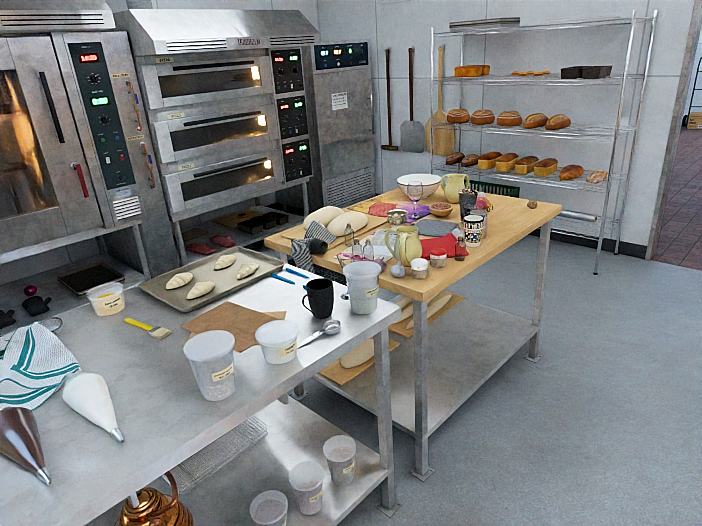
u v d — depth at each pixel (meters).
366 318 1.530
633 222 3.830
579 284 3.540
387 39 4.836
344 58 4.671
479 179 4.646
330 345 1.404
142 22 3.034
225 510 1.713
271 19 3.698
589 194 3.991
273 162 4.159
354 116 4.958
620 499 1.906
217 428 1.142
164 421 1.153
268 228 4.495
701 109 8.631
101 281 3.558
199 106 3.606
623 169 3.753
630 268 3.725
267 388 1.243
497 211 2.388
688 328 2.945
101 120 3.021
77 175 3.000
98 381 1.219
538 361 2.739
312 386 2.659
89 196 3.079
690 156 6.743
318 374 2.394
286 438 2.013
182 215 3.722
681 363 2.646
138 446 1.084
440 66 4.484
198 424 1.137
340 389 2.279
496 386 2.565
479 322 2.740
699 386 2.470
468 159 4.220
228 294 1.742
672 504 1.872
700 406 2.341
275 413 2.155
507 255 4.084
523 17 3.888
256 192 4.169
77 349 1.468
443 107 4.656
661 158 3.555
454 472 2.073
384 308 1.581
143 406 1.208
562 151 4.025
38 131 2.799
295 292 1.724
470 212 2.061
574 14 3.633
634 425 2.255
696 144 7.385
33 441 1.061
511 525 1.833
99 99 2.985
